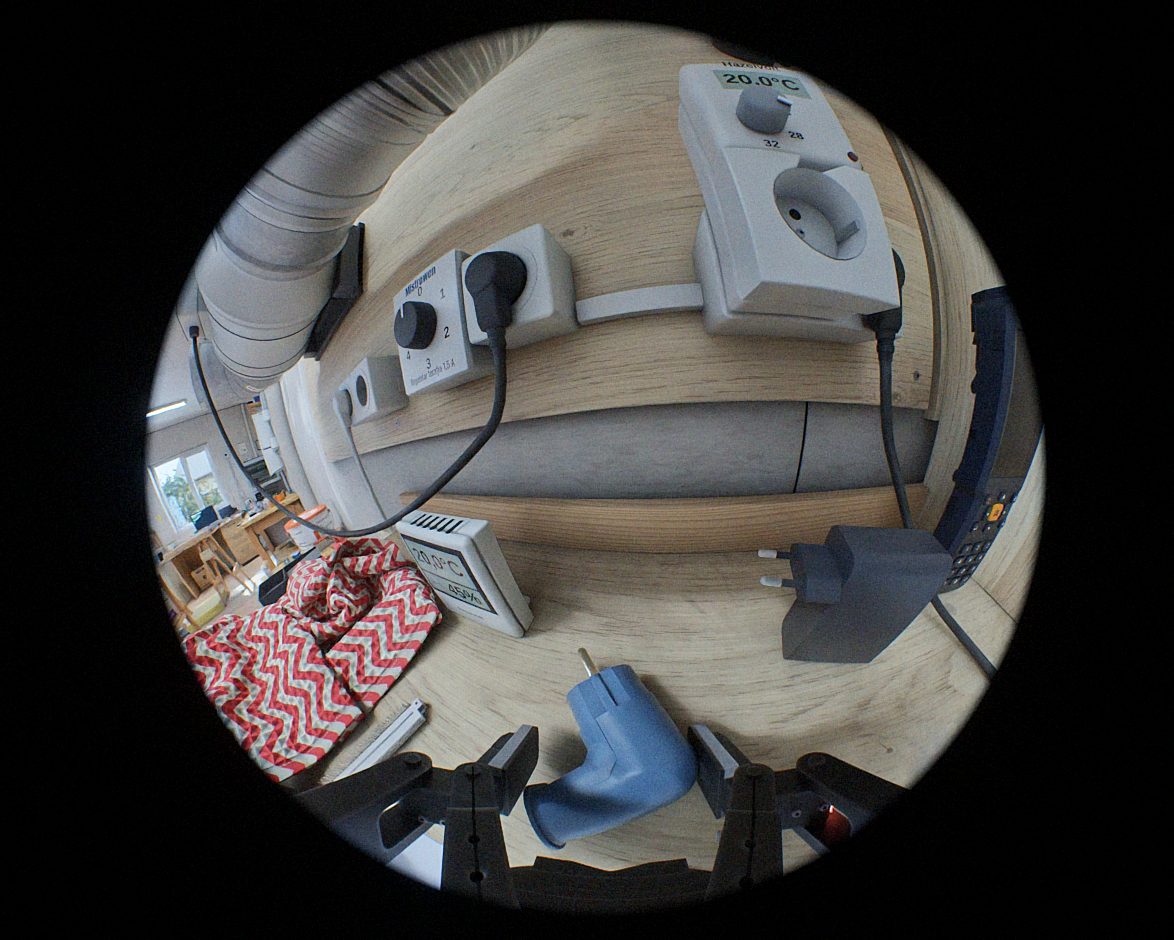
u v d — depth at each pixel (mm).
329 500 628
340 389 190
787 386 121
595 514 191
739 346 122
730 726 56
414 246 137
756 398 132
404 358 141
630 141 68
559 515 202
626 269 121
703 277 97
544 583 173
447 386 169
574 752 57
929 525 81
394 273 155
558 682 95
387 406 189
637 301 119
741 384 131
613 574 175
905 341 67
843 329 67
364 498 416
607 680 71
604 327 141
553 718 74
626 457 194
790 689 60
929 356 58
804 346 106
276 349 121
